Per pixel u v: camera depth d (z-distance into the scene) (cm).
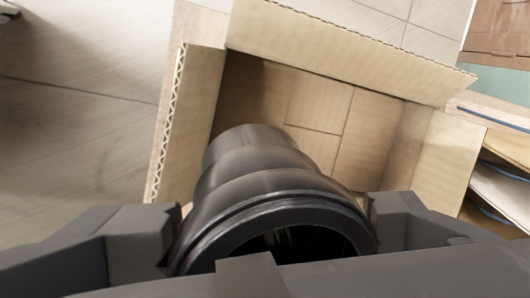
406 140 35.1
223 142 11.6
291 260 11.3
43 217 92.8
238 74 29.7
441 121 31.4
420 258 6.3
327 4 105.1
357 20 110.0
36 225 92.9
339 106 34.3
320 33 22.4
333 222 8.2
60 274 7.2
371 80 27.2
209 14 28.2
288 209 7.5
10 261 6.8
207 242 7.0
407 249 10.2
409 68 25.9
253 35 22.4
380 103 35.7
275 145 10.8
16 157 88.5
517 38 103.3
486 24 117.1
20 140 87.9
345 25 108.9
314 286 5.3
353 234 8.6
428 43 122.0
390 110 36.4
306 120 33.4
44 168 90.2
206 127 23.9
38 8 83.6
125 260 7.9
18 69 84.9
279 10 20.6
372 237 8.9
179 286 5.1
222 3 94.2
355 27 110.3
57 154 90.2
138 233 7.8
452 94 29.3
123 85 90.5
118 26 87.6
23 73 85.2
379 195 10.8
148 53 90.7
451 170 30.9
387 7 112.8
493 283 5.9
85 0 85.0
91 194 94.4
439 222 9.4
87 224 7.9
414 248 10.0
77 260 7.3
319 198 8.2
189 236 7.3
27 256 6.9
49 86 86.7
